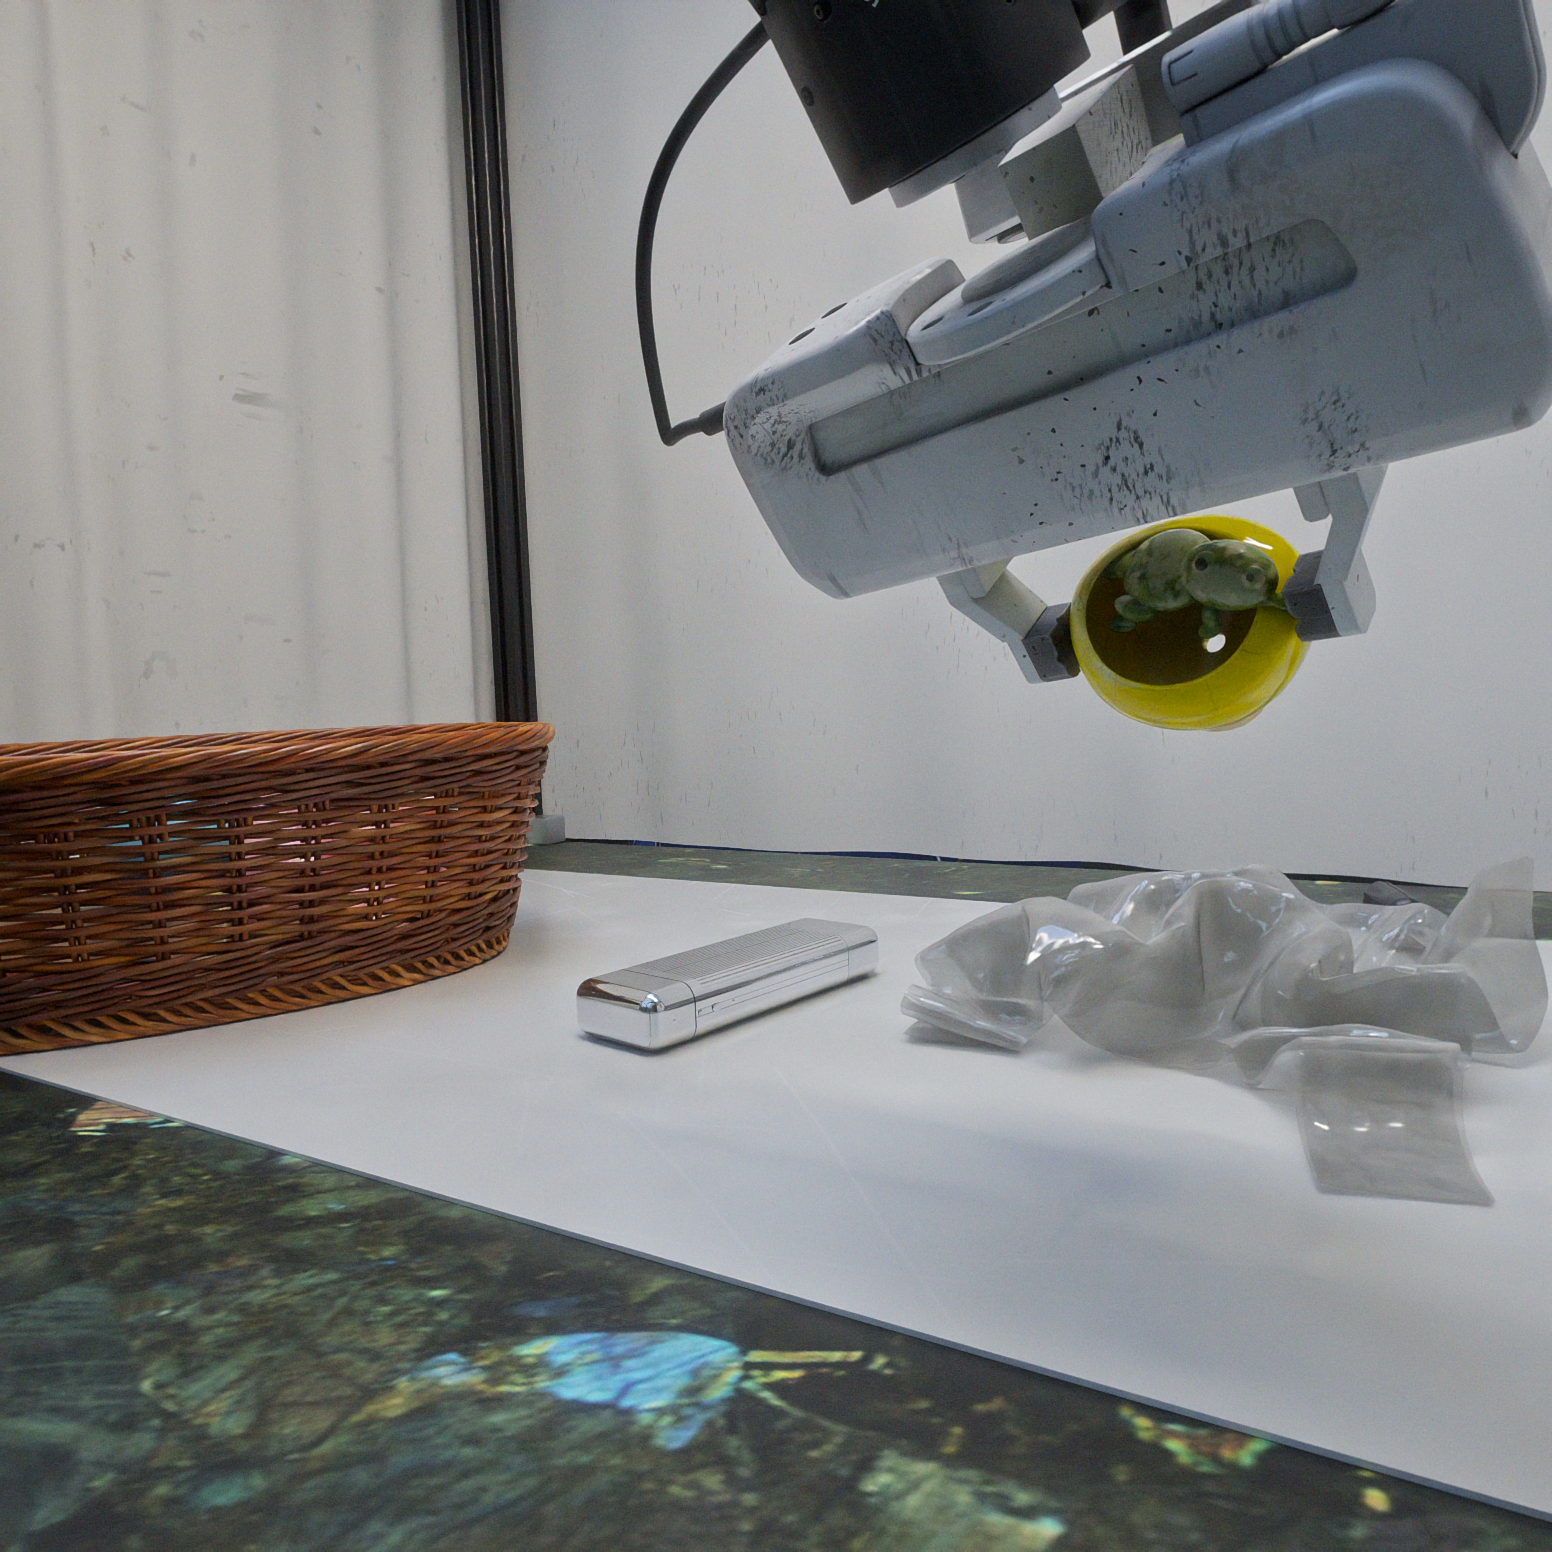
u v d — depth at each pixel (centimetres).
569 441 112.8
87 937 48.8
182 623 87.3
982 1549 19.4
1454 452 72.3
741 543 101.2
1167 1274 27.7
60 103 80.7
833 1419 23.0
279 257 93.6
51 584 78.4
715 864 95.5
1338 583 27.0
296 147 95.9
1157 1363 24.1
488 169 107.9
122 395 83.3
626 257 105.7
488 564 112.0
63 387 79.9
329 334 99.3
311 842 58.0
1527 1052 42.2
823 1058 44.6
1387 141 20.2
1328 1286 26.9
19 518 77.2
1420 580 74.2
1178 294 24.1
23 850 46.6
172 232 86.8
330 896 53.9
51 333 78.6
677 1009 46.0
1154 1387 23.3
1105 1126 36.8
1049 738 90.1
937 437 29.3
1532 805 71.8
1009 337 25.1
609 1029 46.8
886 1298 27.1
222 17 89.6
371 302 102.1
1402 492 74.5
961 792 93.1
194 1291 29.0
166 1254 31.0
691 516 103.9
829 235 96.4
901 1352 25.2
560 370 112.7
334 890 53.7
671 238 102.3
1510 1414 22.1
